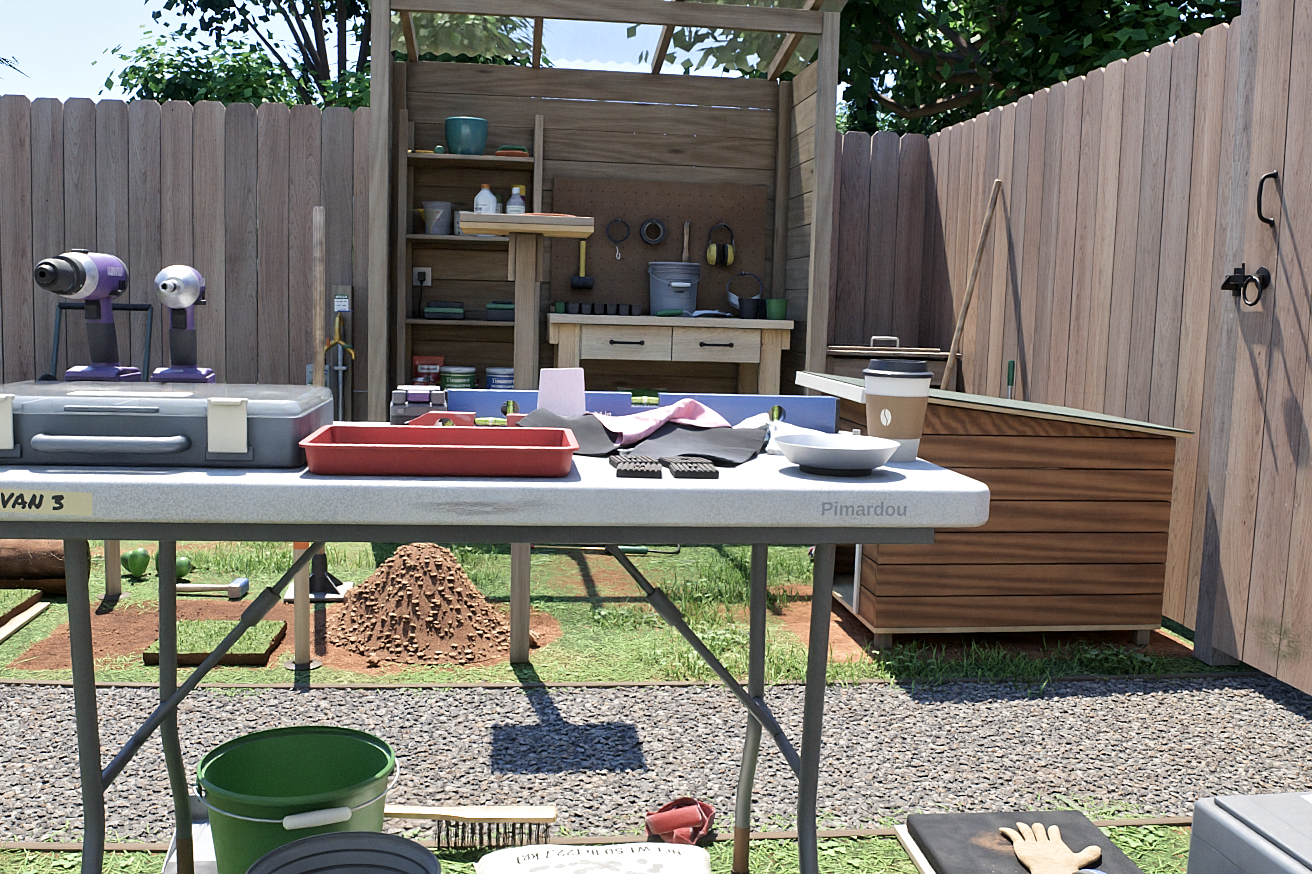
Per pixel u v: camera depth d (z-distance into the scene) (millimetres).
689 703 2751
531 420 1501
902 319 5679
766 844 2019
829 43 4634
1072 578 3240
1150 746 2528
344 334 5203
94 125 5115
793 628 3411
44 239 5144
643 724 2603
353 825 1593
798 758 1510
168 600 1637
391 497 1203
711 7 4567
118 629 3177
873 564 3202
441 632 3055
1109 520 3234
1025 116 4522
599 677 2915
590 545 4473
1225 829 1754
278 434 1264
